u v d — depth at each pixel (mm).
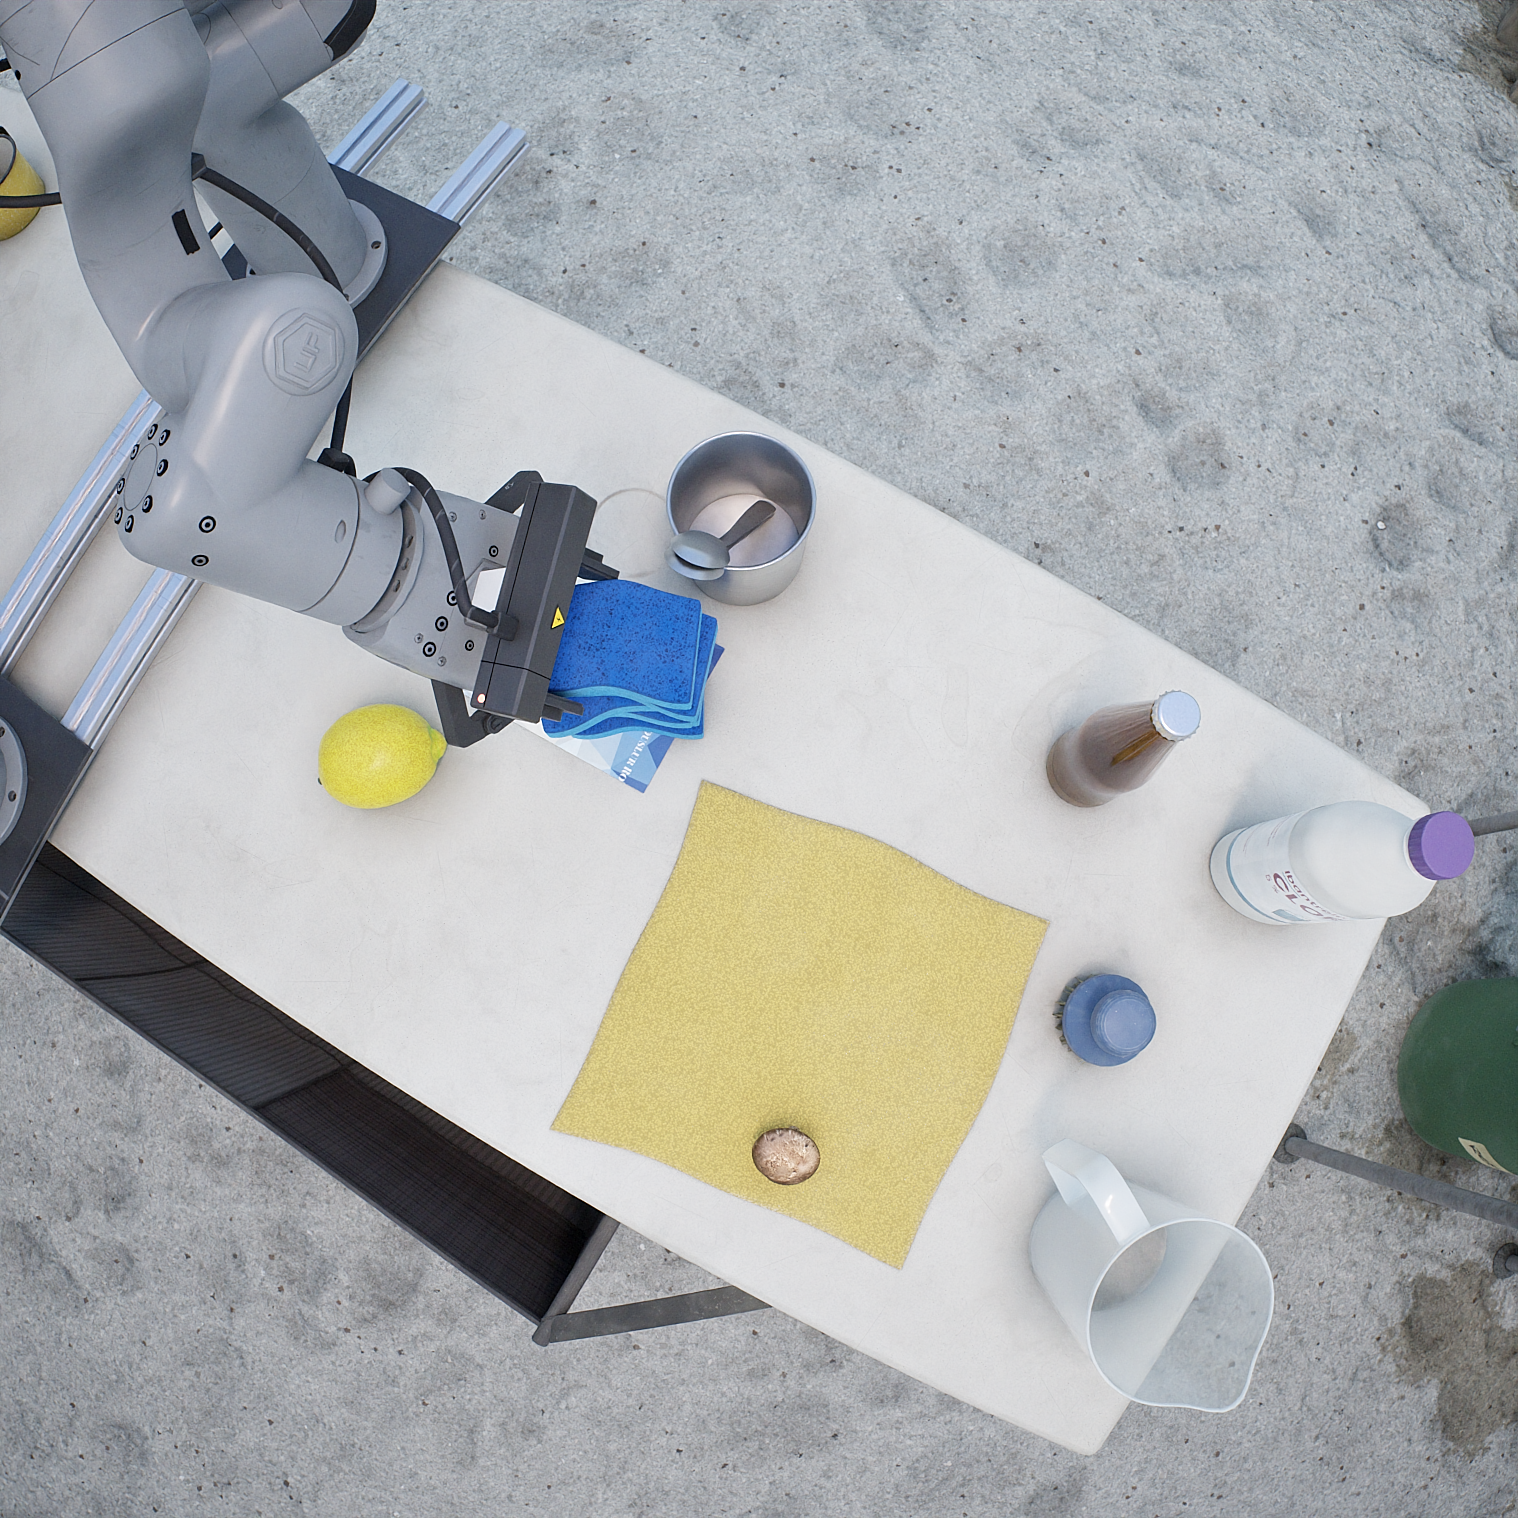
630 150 1810
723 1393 1545
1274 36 1872
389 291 938
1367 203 1818
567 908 905
